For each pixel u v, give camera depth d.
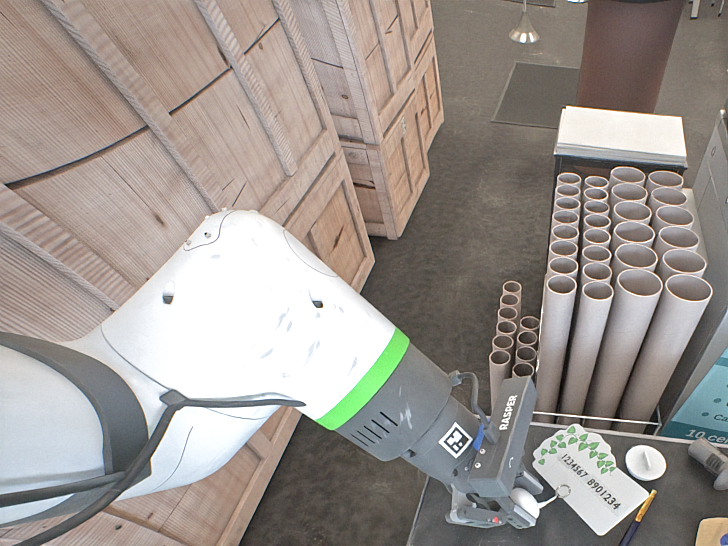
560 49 4.641
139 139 1.048
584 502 0.476
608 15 2.468
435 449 0.364
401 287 2.226
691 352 1.024
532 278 2.331
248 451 1.419
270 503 1.492
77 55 0.998
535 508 0.458
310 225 1.651
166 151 1.095
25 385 0.236
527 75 4.174
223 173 1.238
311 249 1.705
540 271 2.371
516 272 2.355
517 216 2.695
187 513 1.192
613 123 1.781
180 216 1.106
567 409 0.945
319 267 0.300
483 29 4.819
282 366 0.288
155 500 1.097
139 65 1.088
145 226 1.029
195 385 0.278
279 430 1.562
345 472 1.576
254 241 0.268
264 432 1.496
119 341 0.271
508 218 2.676
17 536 0.884
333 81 1.937
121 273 0.979
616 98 2.677
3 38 0.925
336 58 1.881
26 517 0.257
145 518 1.079
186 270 0.263
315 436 1.662
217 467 0.340
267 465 1.499
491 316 2.132
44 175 0.915
